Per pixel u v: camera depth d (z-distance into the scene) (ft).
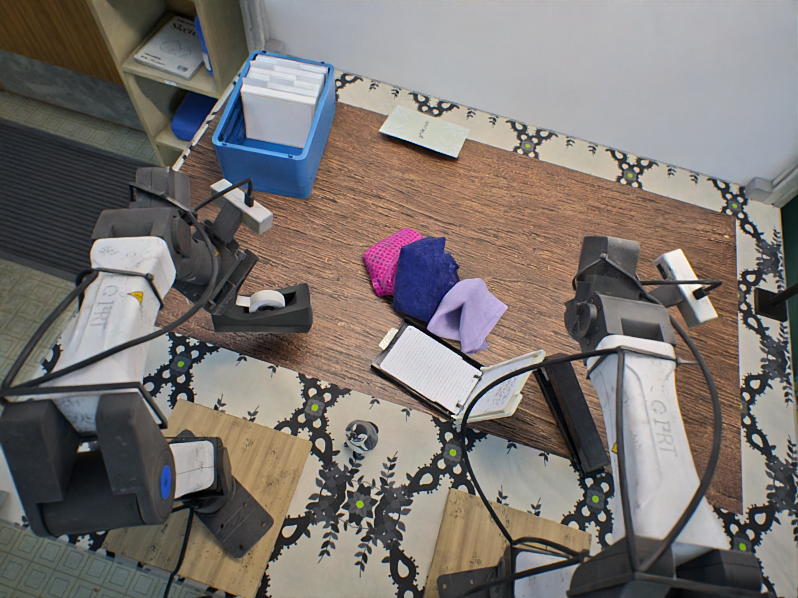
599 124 3.800
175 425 2.646
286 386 2.851
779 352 3.244
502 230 3.480
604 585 1.223
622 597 1.169
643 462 1.318
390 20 3.582
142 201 1.893
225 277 2.257
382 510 2.603
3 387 1.210
